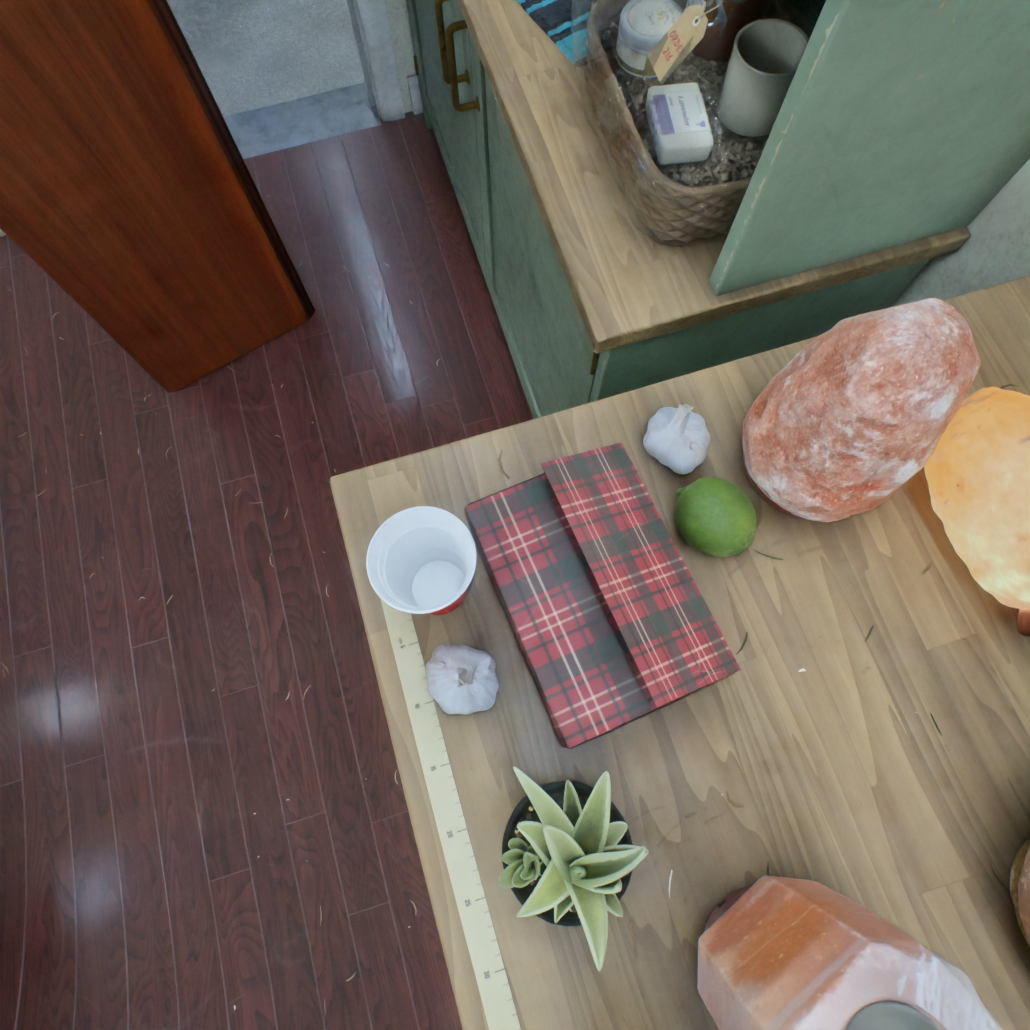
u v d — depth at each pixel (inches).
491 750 22.73
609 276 31.07
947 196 28.84
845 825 22.00
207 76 78.14
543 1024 20.39
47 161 42.51
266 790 55.27
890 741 22.77
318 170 74.03
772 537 24.91
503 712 23.09
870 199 27.31
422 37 61.92
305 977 51.30
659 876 21.58
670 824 22.04
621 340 30.65
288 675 58.00
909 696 23.21
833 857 21.72
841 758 22.62
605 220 31.99
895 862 21.67
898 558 24.65
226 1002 50.87
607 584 20.32
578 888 18.47
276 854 53.85
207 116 45.73
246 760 55.97
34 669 58.20
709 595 24.27
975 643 23.73
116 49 39.79
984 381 26.78
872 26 19.44
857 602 24.18
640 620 20.20
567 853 18.16
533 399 58.67
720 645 20.85
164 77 42.27
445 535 22.15
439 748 22.74
